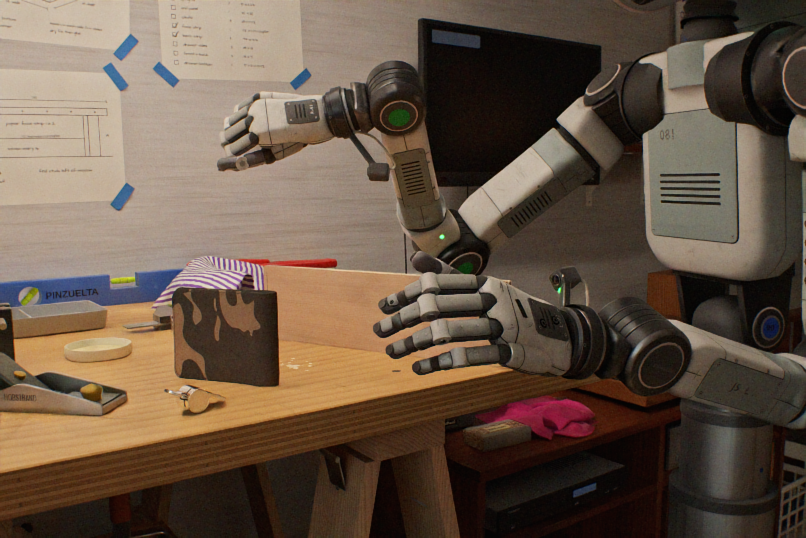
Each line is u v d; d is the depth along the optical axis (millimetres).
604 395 1617
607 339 641
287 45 1440
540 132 1737
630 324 660
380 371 804
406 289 600
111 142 1267
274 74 1430
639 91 987
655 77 968
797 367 752
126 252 1300
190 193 1357
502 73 1653
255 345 743
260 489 1312
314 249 1517
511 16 1767
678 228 970
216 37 1356
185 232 1358
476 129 1624
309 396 711
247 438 634
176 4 1309
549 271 1918
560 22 1863
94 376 786
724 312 951
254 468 1306
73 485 553
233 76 1383
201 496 1421
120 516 861
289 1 1434
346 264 1564
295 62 1454
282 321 964
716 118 879
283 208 1468
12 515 529
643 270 2144
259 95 934
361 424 701
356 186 1561
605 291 2053
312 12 1466
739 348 729
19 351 905
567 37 1882
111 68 1255
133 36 1271
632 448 1620
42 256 1220
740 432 944
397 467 870
